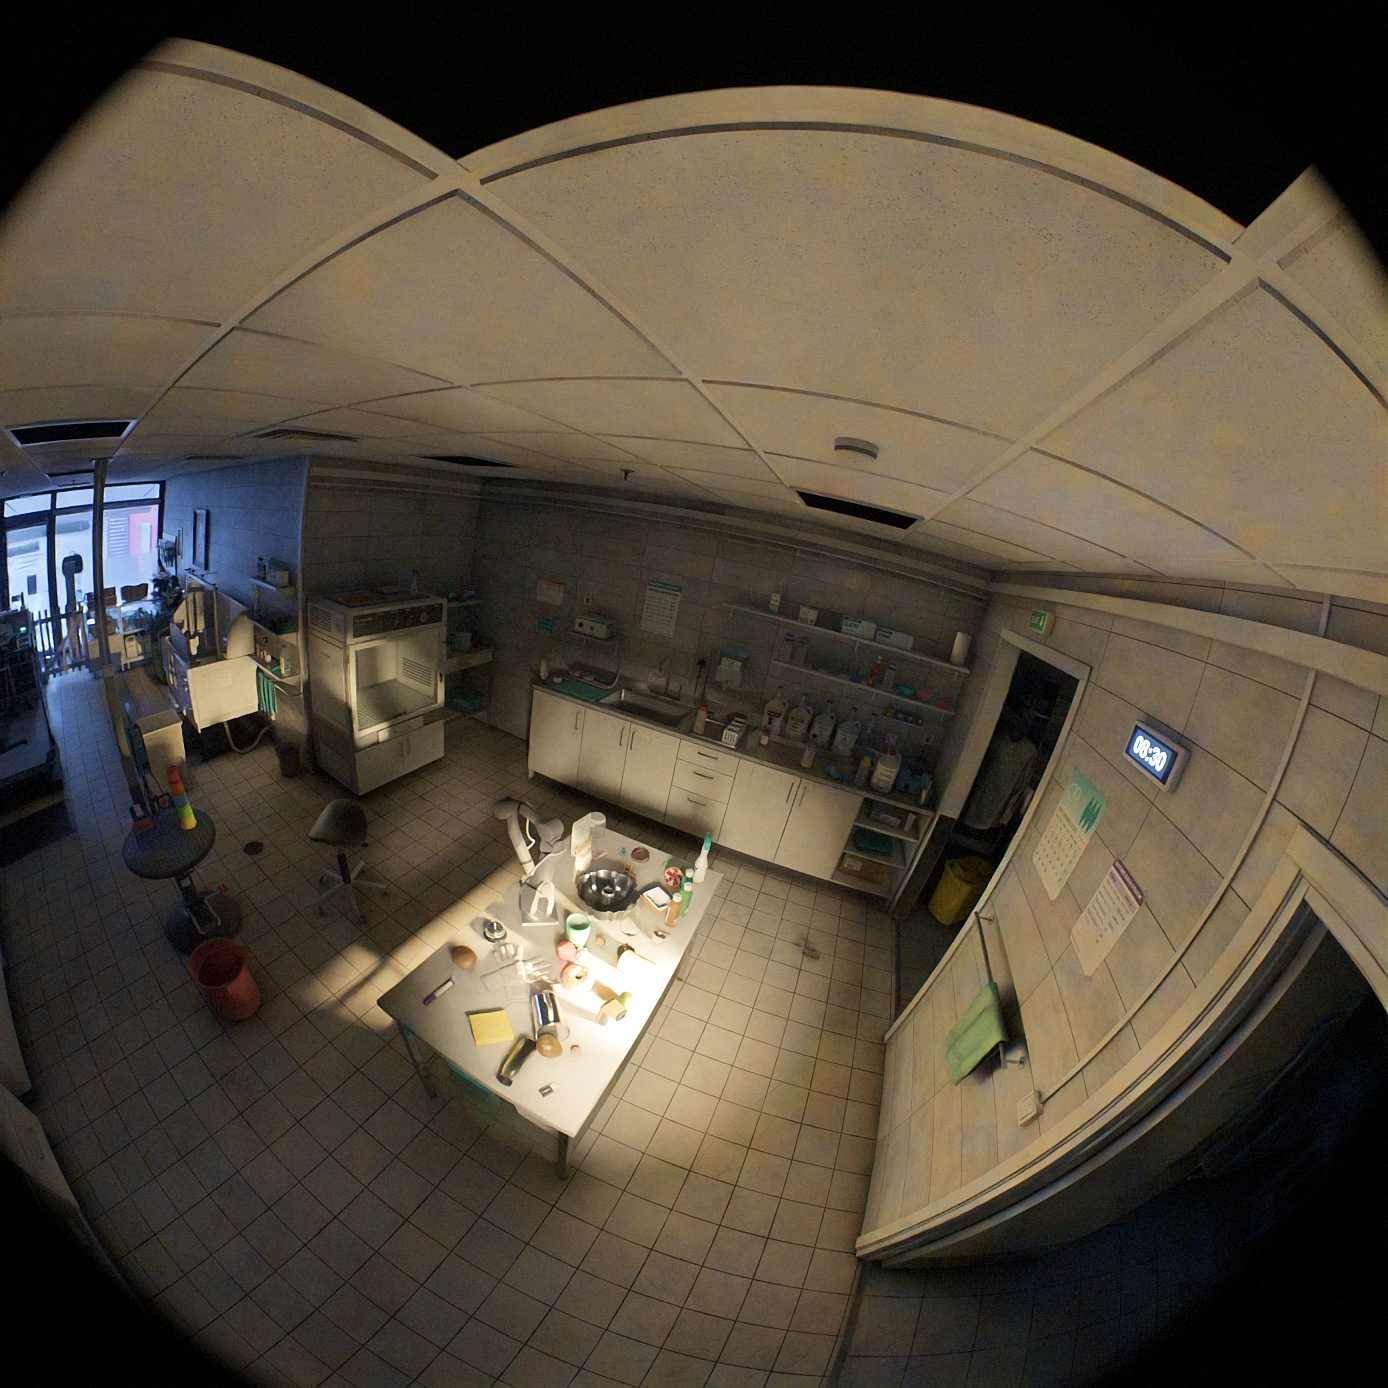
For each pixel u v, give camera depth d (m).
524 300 0.490
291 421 1.293
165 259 0.169
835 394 0.700
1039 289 0.233
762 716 3.807
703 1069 1.832
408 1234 0.751
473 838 3.164
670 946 1.684
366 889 2.404
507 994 1.312
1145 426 0.339
